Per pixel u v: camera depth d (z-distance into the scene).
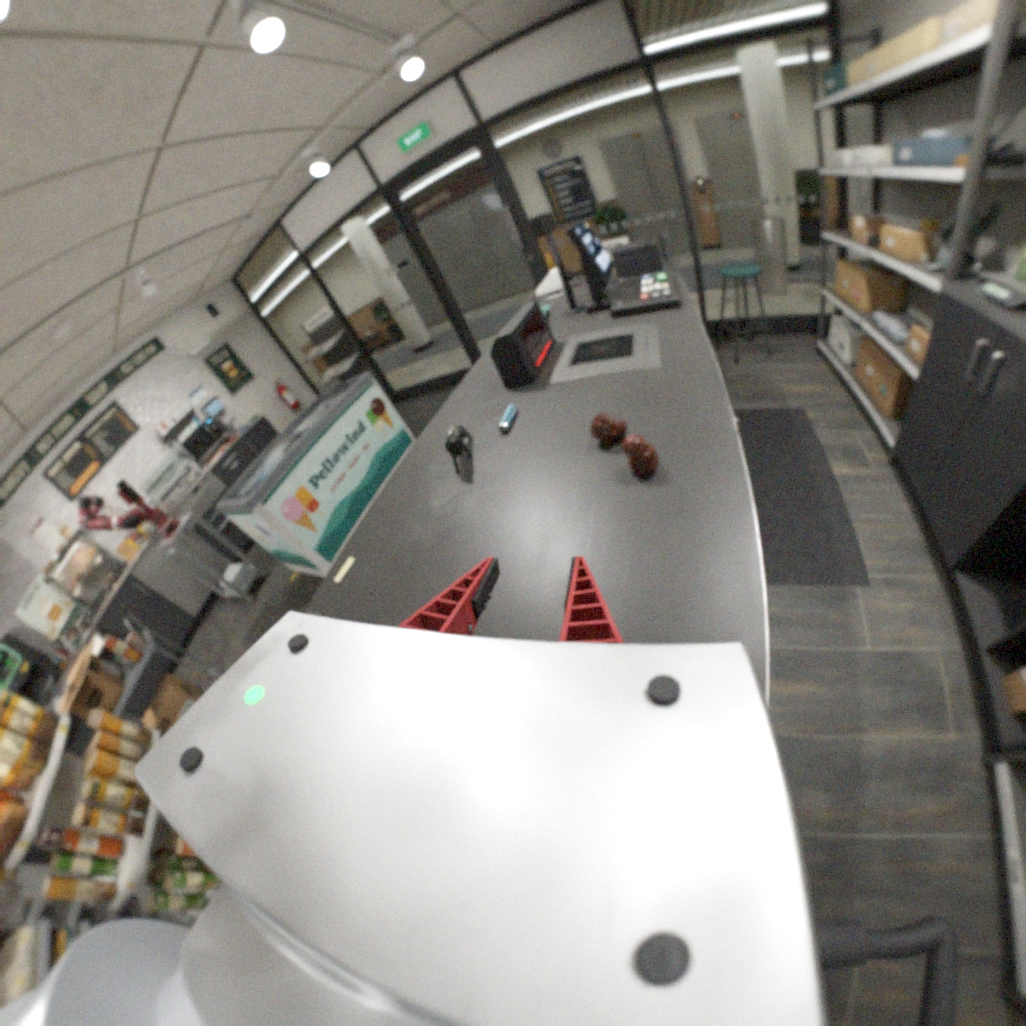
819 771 0.617
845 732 0.638
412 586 0.523
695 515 0.394
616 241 1.895
